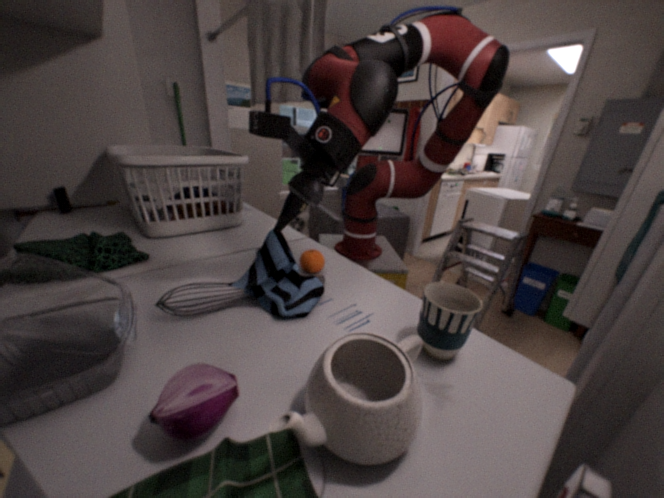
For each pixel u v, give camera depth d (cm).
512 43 206.2
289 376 34.5
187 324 42.3
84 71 84.1
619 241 75.7
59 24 74.7
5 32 71.8
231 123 272.8
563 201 203.8
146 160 63.4
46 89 80.3
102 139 92.6
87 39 82.1
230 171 94.1
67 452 24.6
